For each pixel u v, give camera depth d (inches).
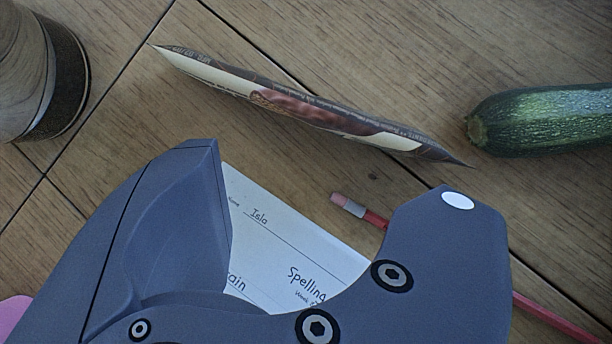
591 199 8.21
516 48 8.51
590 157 8.21
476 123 7.86
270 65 9.92
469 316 2.63
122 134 11.05
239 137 10.15
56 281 3.31
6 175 12.12
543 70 8.39
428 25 8.95
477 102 8.71
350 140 8.78
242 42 10.10
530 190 8.48
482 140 7.83
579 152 8.25
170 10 10.62
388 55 9.18
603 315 8.20
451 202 3.83
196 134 10.47
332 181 9.55
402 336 2.52
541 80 8.40
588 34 8.19
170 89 10.65
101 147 11.24
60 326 2.94
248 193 10.10
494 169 8.64
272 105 8.03
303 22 9.69
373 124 7.16
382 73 9.22
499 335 2.54
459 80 8.80
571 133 7.10
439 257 3.12
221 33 10.25
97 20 11.22
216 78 7.97
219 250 5.86
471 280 2.92
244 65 10.10
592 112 7.01
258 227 10.04
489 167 8.67
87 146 11.36
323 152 9.60
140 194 4.25
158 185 4.39
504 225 3.65
